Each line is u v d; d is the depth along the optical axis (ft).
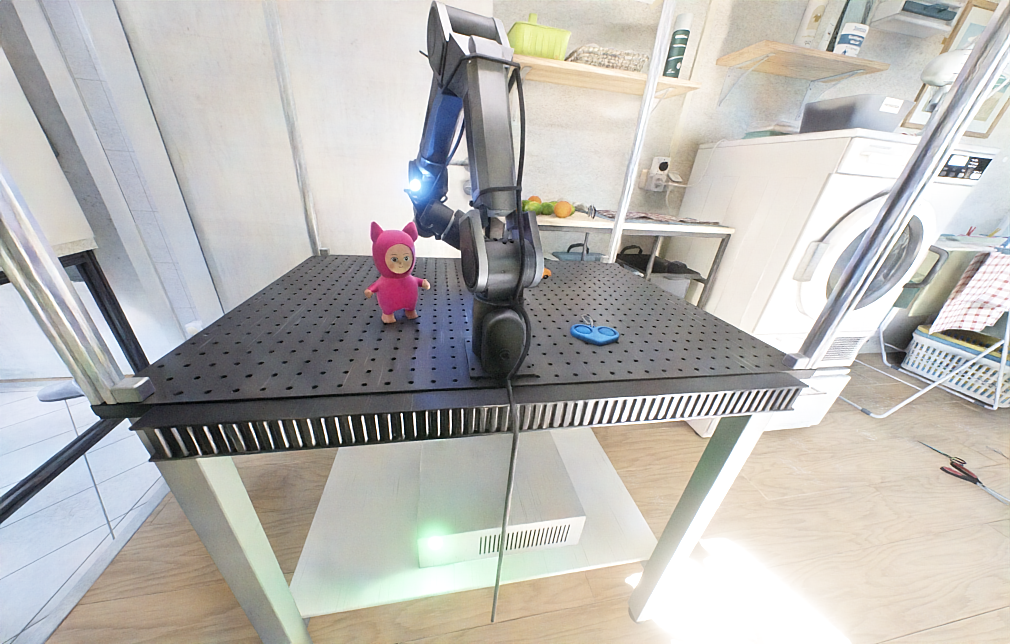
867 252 1.245
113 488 3.371
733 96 4.500
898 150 2.995
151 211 3.894
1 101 2.502
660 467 4.122
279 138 3.355
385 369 1.225
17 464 3.543
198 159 3.336
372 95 3.305
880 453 4.630
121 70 3.047
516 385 1.195
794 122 4.826
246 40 2.982
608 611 2.697
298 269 2.284
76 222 3.010
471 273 1.143
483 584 2.171
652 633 2.584
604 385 1.246
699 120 4.565
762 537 3.372
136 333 4.775
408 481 2.844
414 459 3.064
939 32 4.390
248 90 3.145
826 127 3.171
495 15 3.641
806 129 3.334
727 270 4.151
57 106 3.543
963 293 4.518
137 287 4.499
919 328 6.788
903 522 3.646
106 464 3.619
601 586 2.861
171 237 3.738
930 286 4.982
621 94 4.236
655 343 1.590
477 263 1.093
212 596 2.606
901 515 3.726
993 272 4.403
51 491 3.296
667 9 2.283
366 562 2.241
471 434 1.138
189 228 3.696
